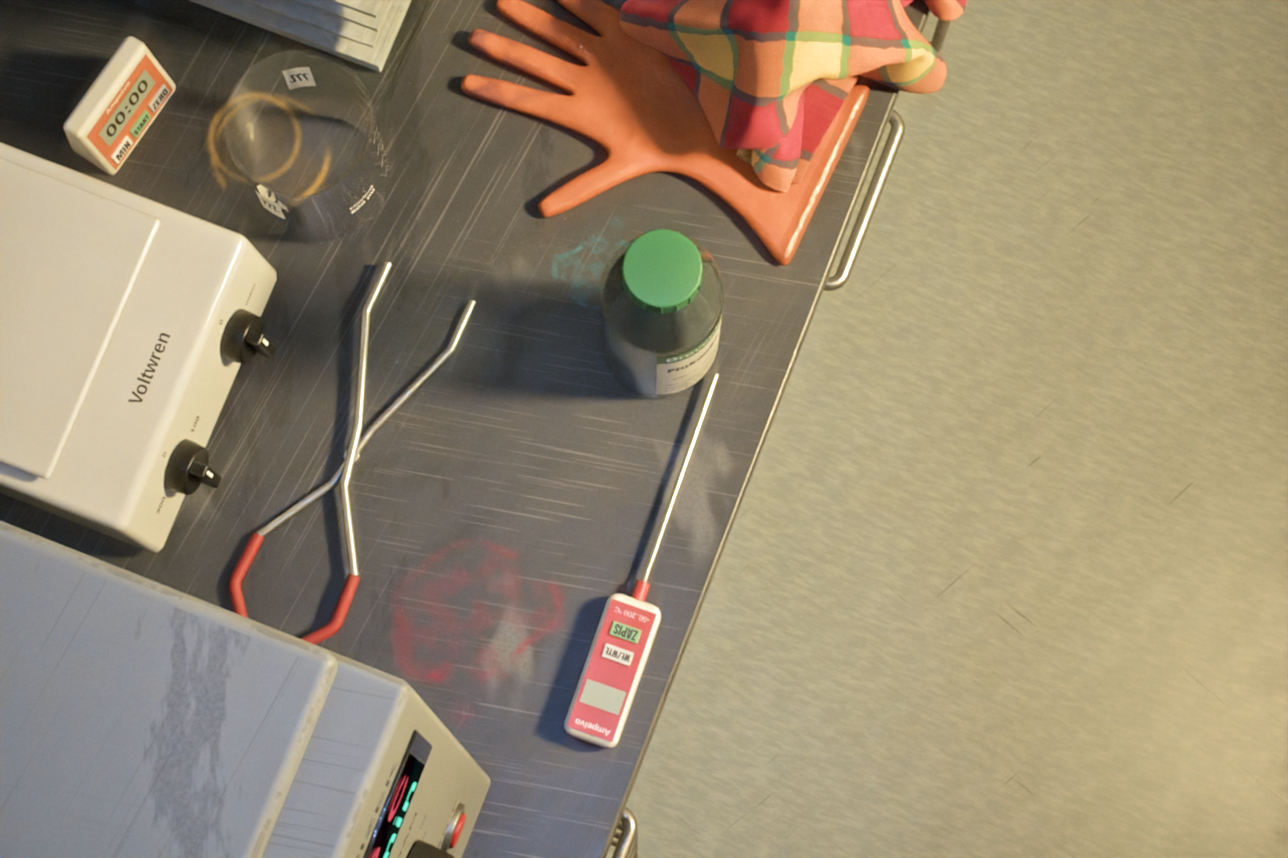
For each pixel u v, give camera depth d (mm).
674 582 1739
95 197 1687
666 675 1727
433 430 1759
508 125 1798
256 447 1757
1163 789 2604
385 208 1788
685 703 2622
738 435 1757
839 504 2659
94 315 1672
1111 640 2632
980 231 2711
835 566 2647
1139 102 2736
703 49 1733
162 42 1811
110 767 1061
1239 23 2752
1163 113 2734
